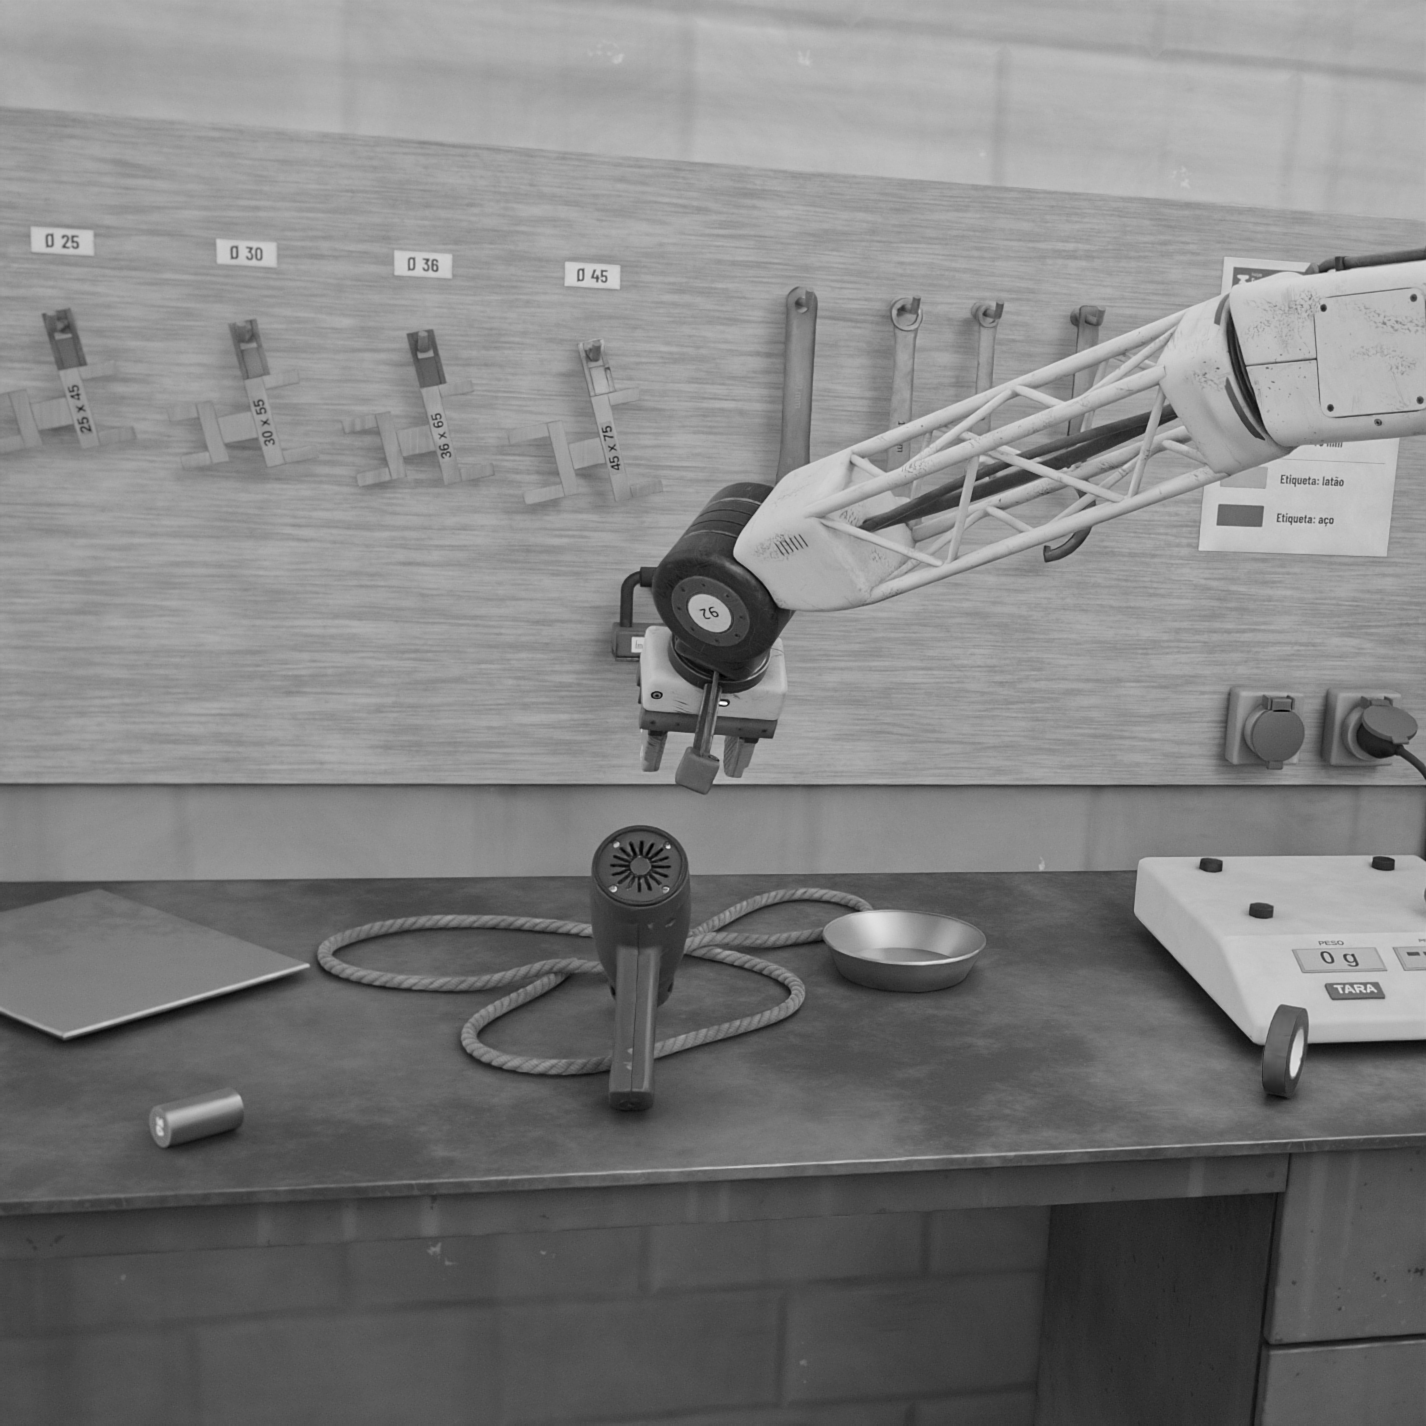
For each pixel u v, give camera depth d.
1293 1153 1.792
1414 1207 1.837
